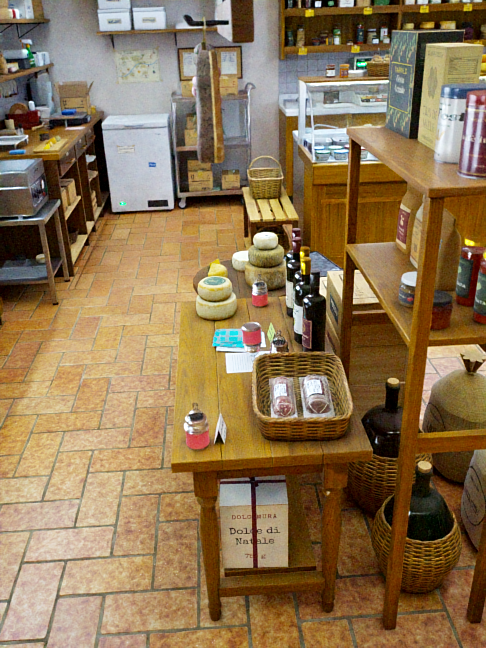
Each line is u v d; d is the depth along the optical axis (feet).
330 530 5.822
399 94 5.971
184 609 6.473
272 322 7.454
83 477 8.407
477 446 5.253
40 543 7.360
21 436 9.294
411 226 6.444
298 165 15.075
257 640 6.123
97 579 6.858
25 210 12.692
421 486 6.219
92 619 6.400
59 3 18.875
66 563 7.083
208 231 17.987
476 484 6.862
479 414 7.579
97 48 19.480
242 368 6.496
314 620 6.312
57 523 7.648
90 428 9.422
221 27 5.451
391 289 5.778
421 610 6.377
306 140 14.620
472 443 5.235
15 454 8.917
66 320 12.886
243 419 5.671
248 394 6.045
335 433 5.276
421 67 5.547
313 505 7.787
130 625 6.321
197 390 6.140
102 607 6.534
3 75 15.183
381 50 19.244
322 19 19.466
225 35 4.683
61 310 13.345
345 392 5.615
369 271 6.199
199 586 6.736
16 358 11.480
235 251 16.368
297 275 6.974
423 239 4.425
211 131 4.141
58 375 10.874
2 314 13.259
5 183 12.431
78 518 7.714
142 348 11.674
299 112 14.582
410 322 5.150
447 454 7.909
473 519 6.929
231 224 18.531
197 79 4.071
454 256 5.550
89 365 11.159
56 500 8.027
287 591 6.187
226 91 18.982
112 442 9.089
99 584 6.796
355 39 19.776
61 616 6.444
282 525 5.988
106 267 15.606
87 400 10.123
